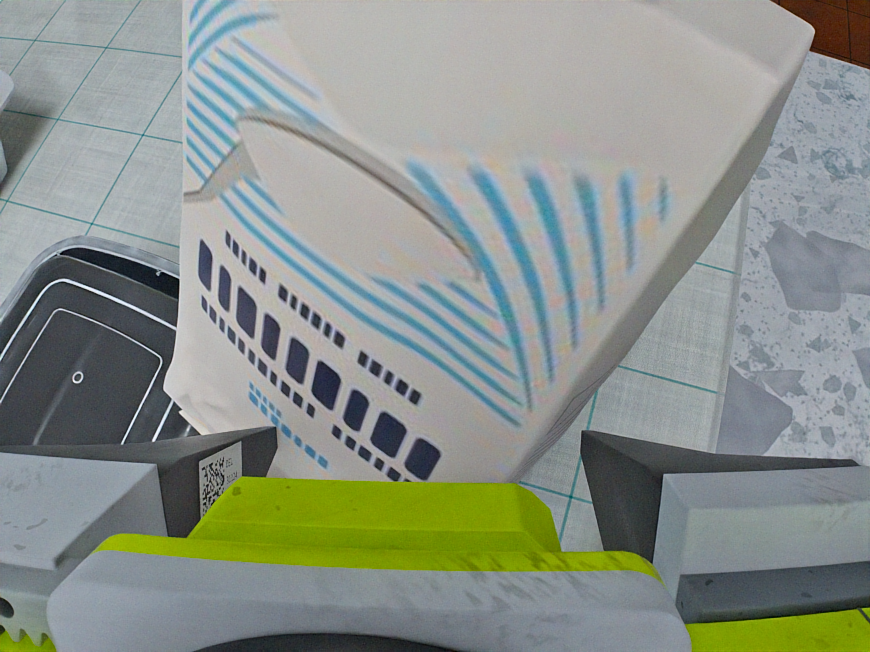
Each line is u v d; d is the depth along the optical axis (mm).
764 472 85
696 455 105
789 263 305
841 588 71
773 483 82
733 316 295
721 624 69
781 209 317
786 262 306
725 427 277
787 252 308
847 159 327
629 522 103
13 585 60
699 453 107
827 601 69
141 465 90
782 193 321
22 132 377
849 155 328
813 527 76
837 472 84
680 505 79
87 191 352
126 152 361
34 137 374
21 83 396
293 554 51
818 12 1423
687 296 301
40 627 60
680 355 290
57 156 365
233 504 55
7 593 59
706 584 75
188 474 101
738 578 76
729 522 76
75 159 363
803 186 322
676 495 81
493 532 51
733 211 317
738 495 79
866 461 265
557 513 267
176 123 366
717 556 77
